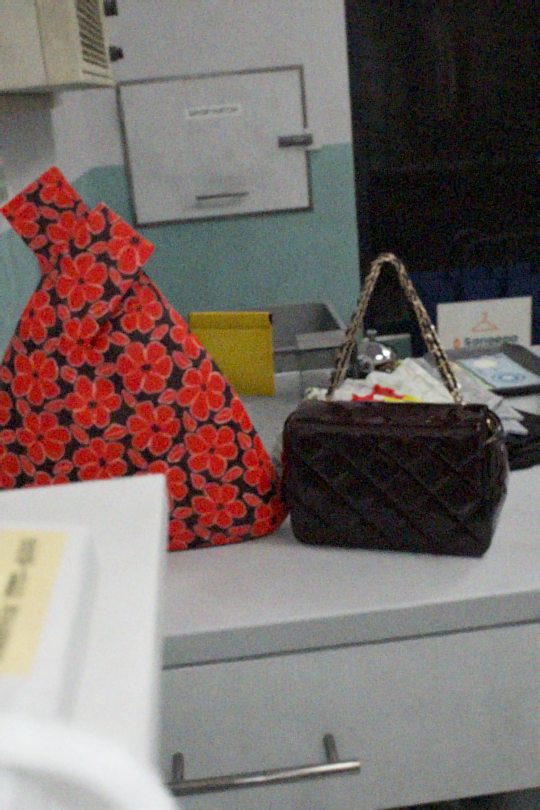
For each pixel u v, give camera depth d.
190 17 2.431
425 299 2.463
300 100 2.518
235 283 2.689
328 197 2.627
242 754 0.755
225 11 2.434
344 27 2.473
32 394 0.789
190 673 0.723
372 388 0.980
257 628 0.712
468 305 2.470
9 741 0.174
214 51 2.466
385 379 1.004
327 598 0.735
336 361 0.795
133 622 0.288
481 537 0.763
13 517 0.370
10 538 0.292
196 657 0.716
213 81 2.481
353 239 2.674
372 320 2.794
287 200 2.608
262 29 2.457
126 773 0.178
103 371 0.786
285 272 2.690
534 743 0.778
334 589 0.748
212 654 0.717
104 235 0.762
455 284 2.449
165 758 0.750
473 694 0.754
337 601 0.730
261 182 2.585
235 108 2.510
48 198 0.756
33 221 0.762
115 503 0.375
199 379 0.796
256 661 0.725
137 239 0.769
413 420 0.755
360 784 0.777
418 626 0.724
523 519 0.833
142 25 2.428
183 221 2.611
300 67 2.496
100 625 0.288
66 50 1.245
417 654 0.736
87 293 0.769
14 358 0.792
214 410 0.801
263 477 0.827
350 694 0.743
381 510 0.777
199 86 2.482
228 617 0.722
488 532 0.761
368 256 2.726
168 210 2.589
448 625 0.726
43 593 0.262
